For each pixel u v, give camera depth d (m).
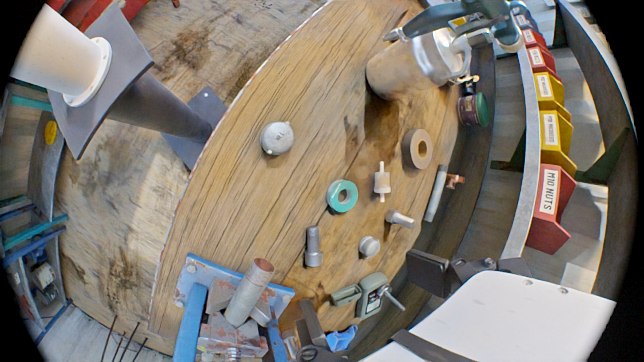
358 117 0.285
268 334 0.191
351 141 0.286
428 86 0.204
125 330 0.708
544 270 0.154
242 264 0.248
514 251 0.140
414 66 0.184
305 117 0.251
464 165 0.451
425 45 0.157
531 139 0.158
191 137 0.674
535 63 0.147
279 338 0.191
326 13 0.230
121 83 0.134
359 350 0.401
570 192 0.101
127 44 0.120
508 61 0.379
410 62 0.184
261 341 0.176
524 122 0.297
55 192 0.401
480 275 0.056
